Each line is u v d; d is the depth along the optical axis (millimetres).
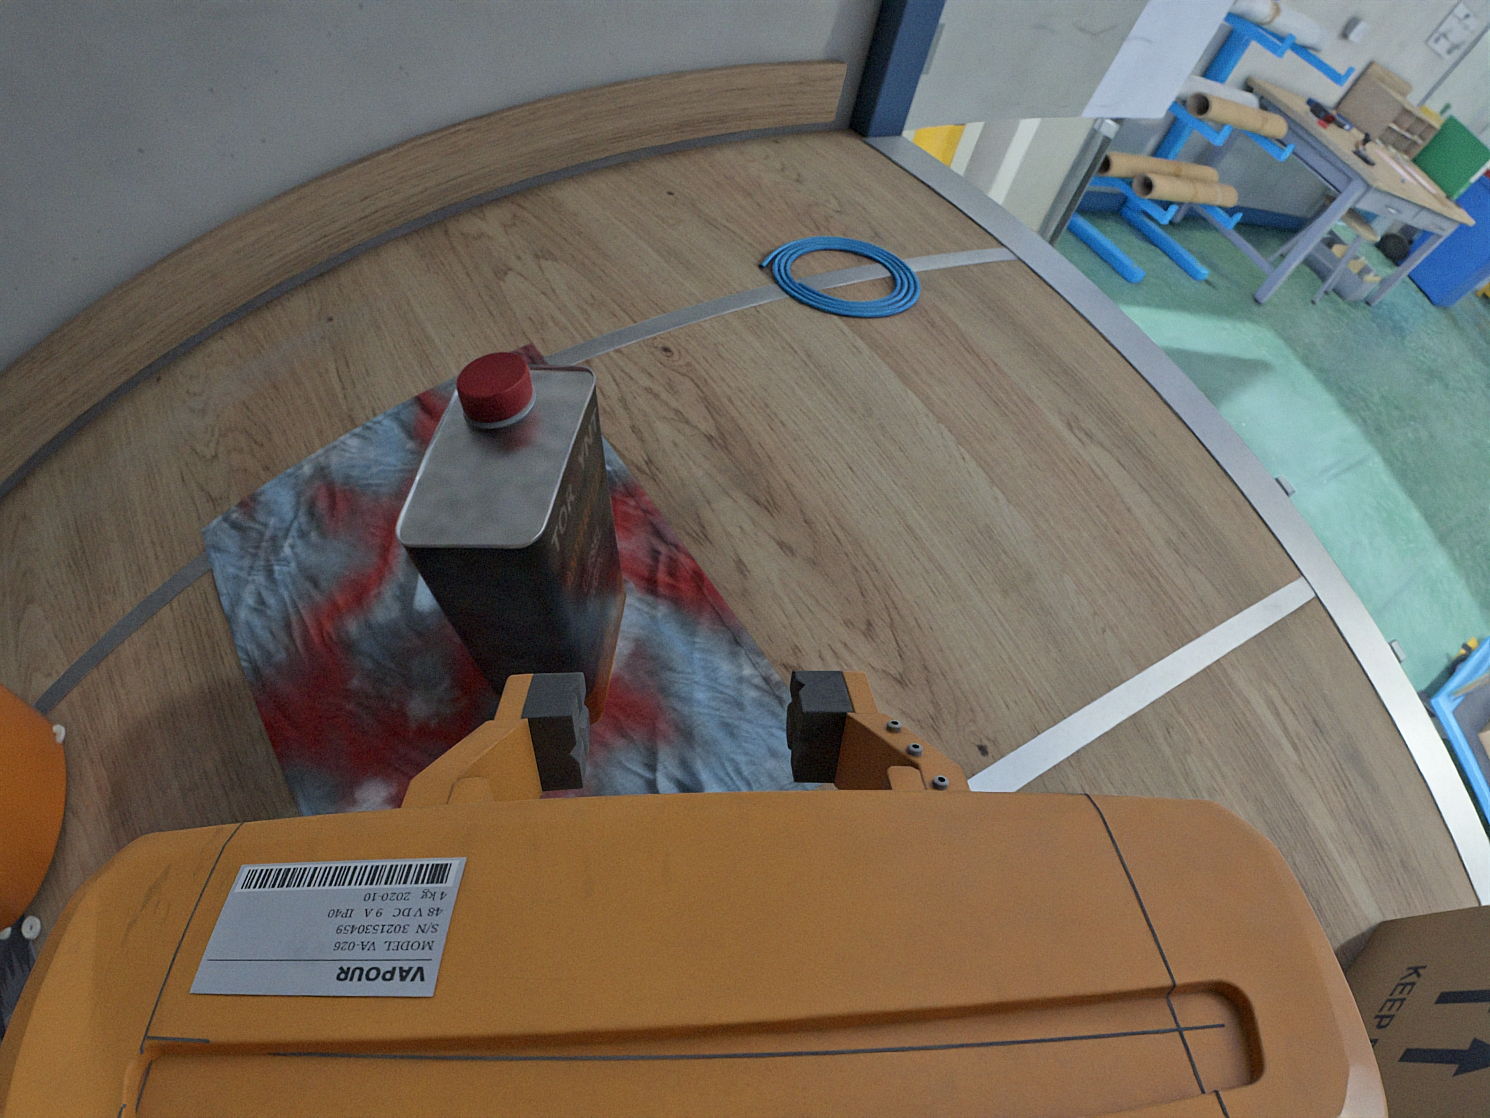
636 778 420
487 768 107
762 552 456
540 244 446
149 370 340
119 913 65
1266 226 2115
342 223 351
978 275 542
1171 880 100
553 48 299
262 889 72
